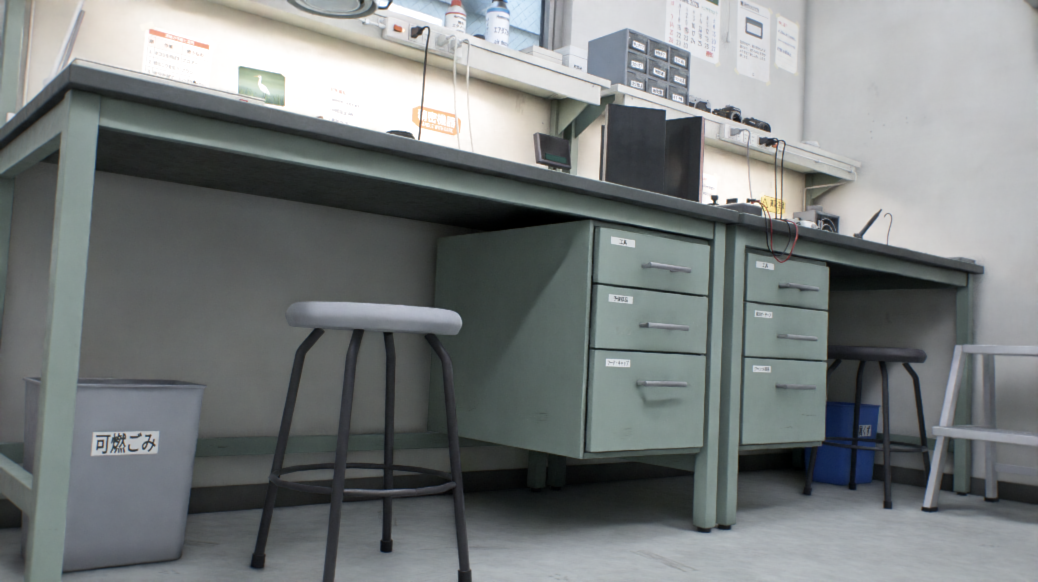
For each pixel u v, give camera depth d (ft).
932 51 10.615
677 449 6.805
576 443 6.192
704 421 6.982
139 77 4.549
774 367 7.522
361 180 6.066
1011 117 9.851
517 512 7.407
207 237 6.799
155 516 5.189
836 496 9.219
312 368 7.330
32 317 6.030
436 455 8.090
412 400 7.939
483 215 7.385
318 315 4.802
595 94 8.223
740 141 9.461
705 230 6.999
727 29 10.933
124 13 6.269
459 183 5.496
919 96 10.696
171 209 6.632
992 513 8.609
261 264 7.069
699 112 9.152
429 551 5.844
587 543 6.333
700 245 6.936
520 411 6.694
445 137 7.996
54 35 5.981
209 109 4.395
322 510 7.071
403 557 5.644
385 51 7.598
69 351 4.062
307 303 4.905
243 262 6.975
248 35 6.844
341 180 6.104
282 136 4.762
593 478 9.320
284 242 7.196
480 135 8.247
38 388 4.952
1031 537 7.434
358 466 5.698
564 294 6.414
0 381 5.903
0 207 5.693
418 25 6.984
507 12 8.059
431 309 4.950
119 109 4.239
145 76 4.568
